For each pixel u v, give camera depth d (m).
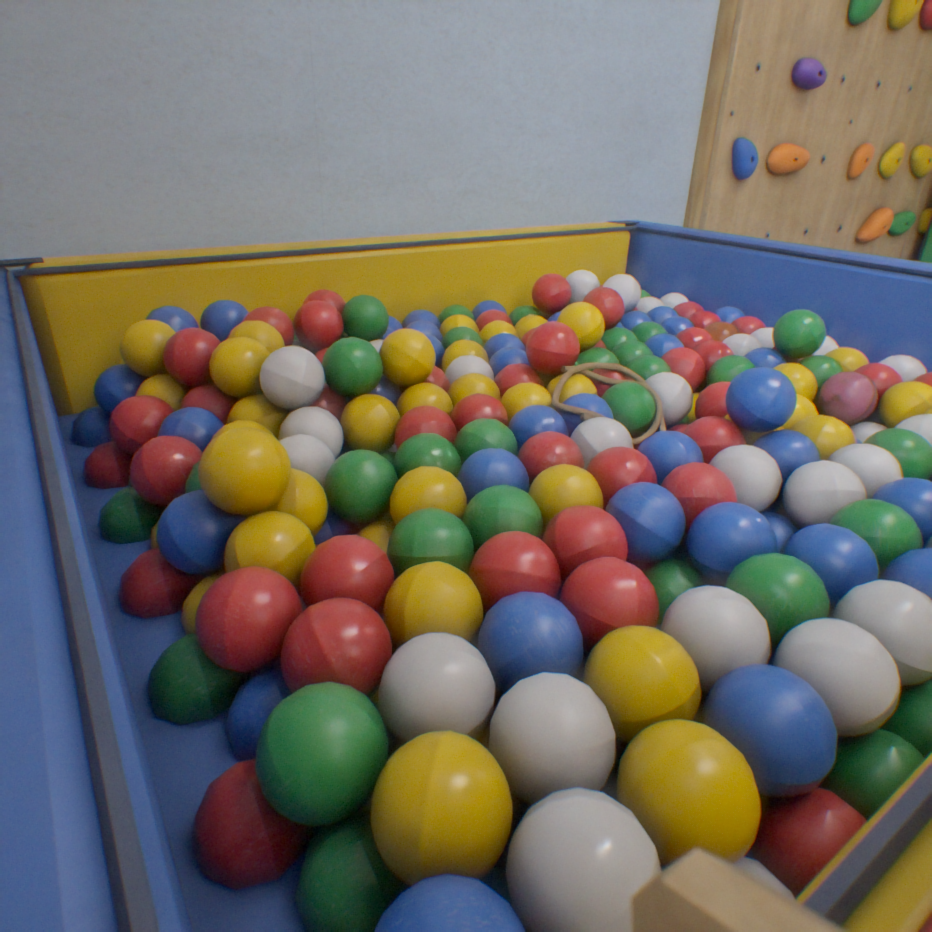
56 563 0.287
